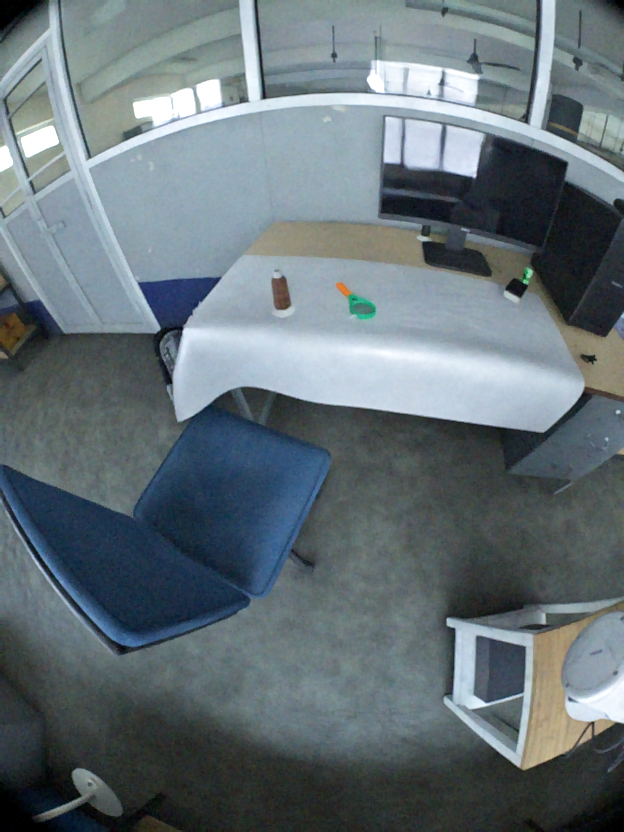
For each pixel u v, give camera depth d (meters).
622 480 1.076
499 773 0.396
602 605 0.450
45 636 0.701
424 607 0.897
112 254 1.261
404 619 0.877
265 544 0.639
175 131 0.707
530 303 0.676
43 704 0.458
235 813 0.340
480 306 0.654
